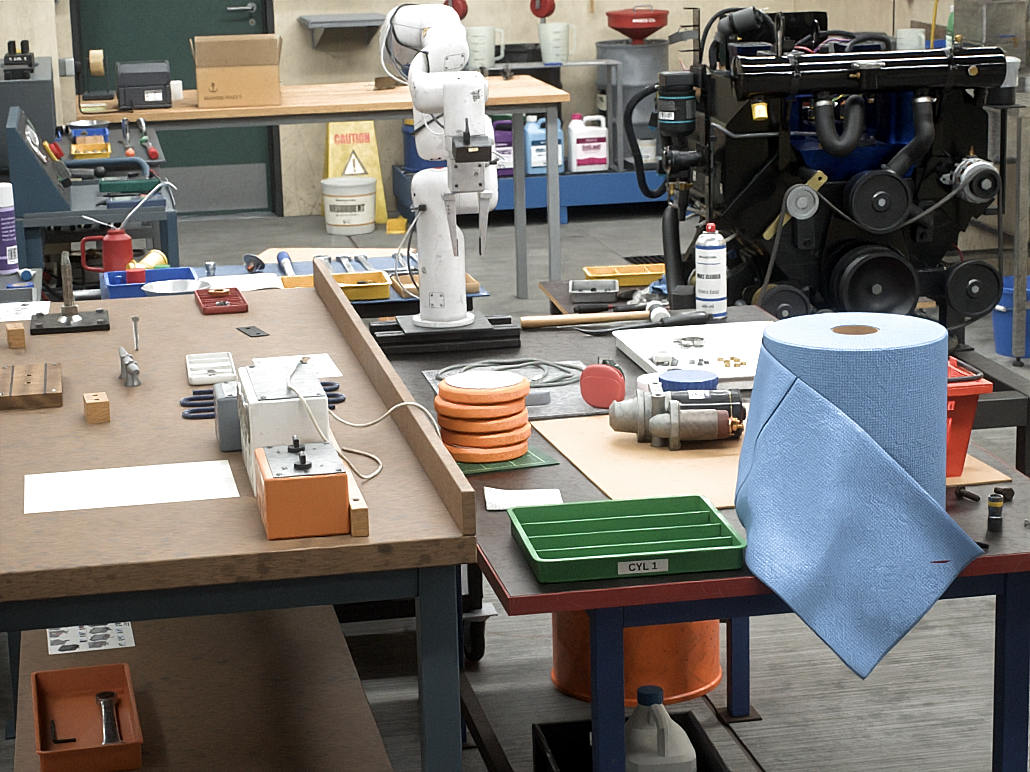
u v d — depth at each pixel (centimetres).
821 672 509.0
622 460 377.0
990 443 698.6
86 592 296.1
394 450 348.7
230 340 432.0
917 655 518.0
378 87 887.9
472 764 462.7
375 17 1126.8
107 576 296.2
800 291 575.2
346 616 510.1
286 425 323.0
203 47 833.7
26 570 294.2
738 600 322.7
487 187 462.2
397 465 340.1
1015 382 579.1
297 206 1179.6
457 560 304.7
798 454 319.8
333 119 847.3
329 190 1112.4
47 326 443.5
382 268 532.3
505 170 1128.6
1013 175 938.0
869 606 319.4
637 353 444.5
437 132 461.2
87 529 311.6
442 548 303.9
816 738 471.4
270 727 364.7
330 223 1118.0
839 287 579.9
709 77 621.5
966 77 578.0
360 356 407.6
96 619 300.2
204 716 370.2
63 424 370.5
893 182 574.3
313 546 301.1
